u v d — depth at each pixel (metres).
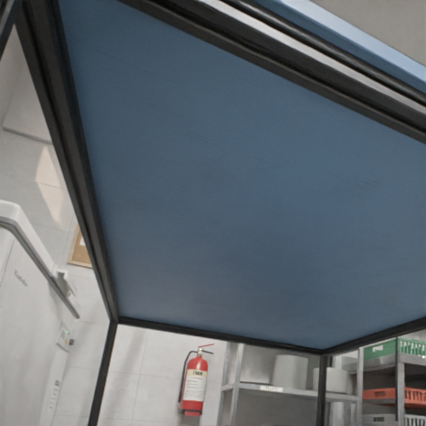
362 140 0.490
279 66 0.362
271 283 1.029
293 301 1.168
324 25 0.354
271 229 0.737
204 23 0.334
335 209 0.652
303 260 0.867
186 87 0.431
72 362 2.217
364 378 3.032
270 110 0.454
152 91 0.440
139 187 0.632
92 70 0.419
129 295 1.238
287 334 1.619
